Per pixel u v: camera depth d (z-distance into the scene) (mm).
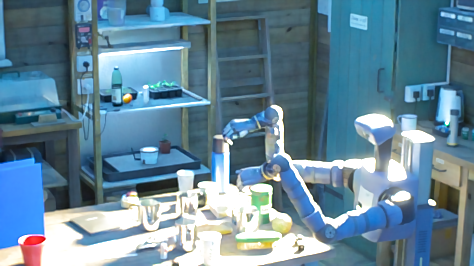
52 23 5617
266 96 6212
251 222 3661
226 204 4078
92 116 5423
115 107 5549
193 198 3841
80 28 5183
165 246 3468
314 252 3550
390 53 5104
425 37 5141
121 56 5867
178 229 3523
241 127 3762
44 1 5559
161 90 5804
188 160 5873
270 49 6387
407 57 5114
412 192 3601
